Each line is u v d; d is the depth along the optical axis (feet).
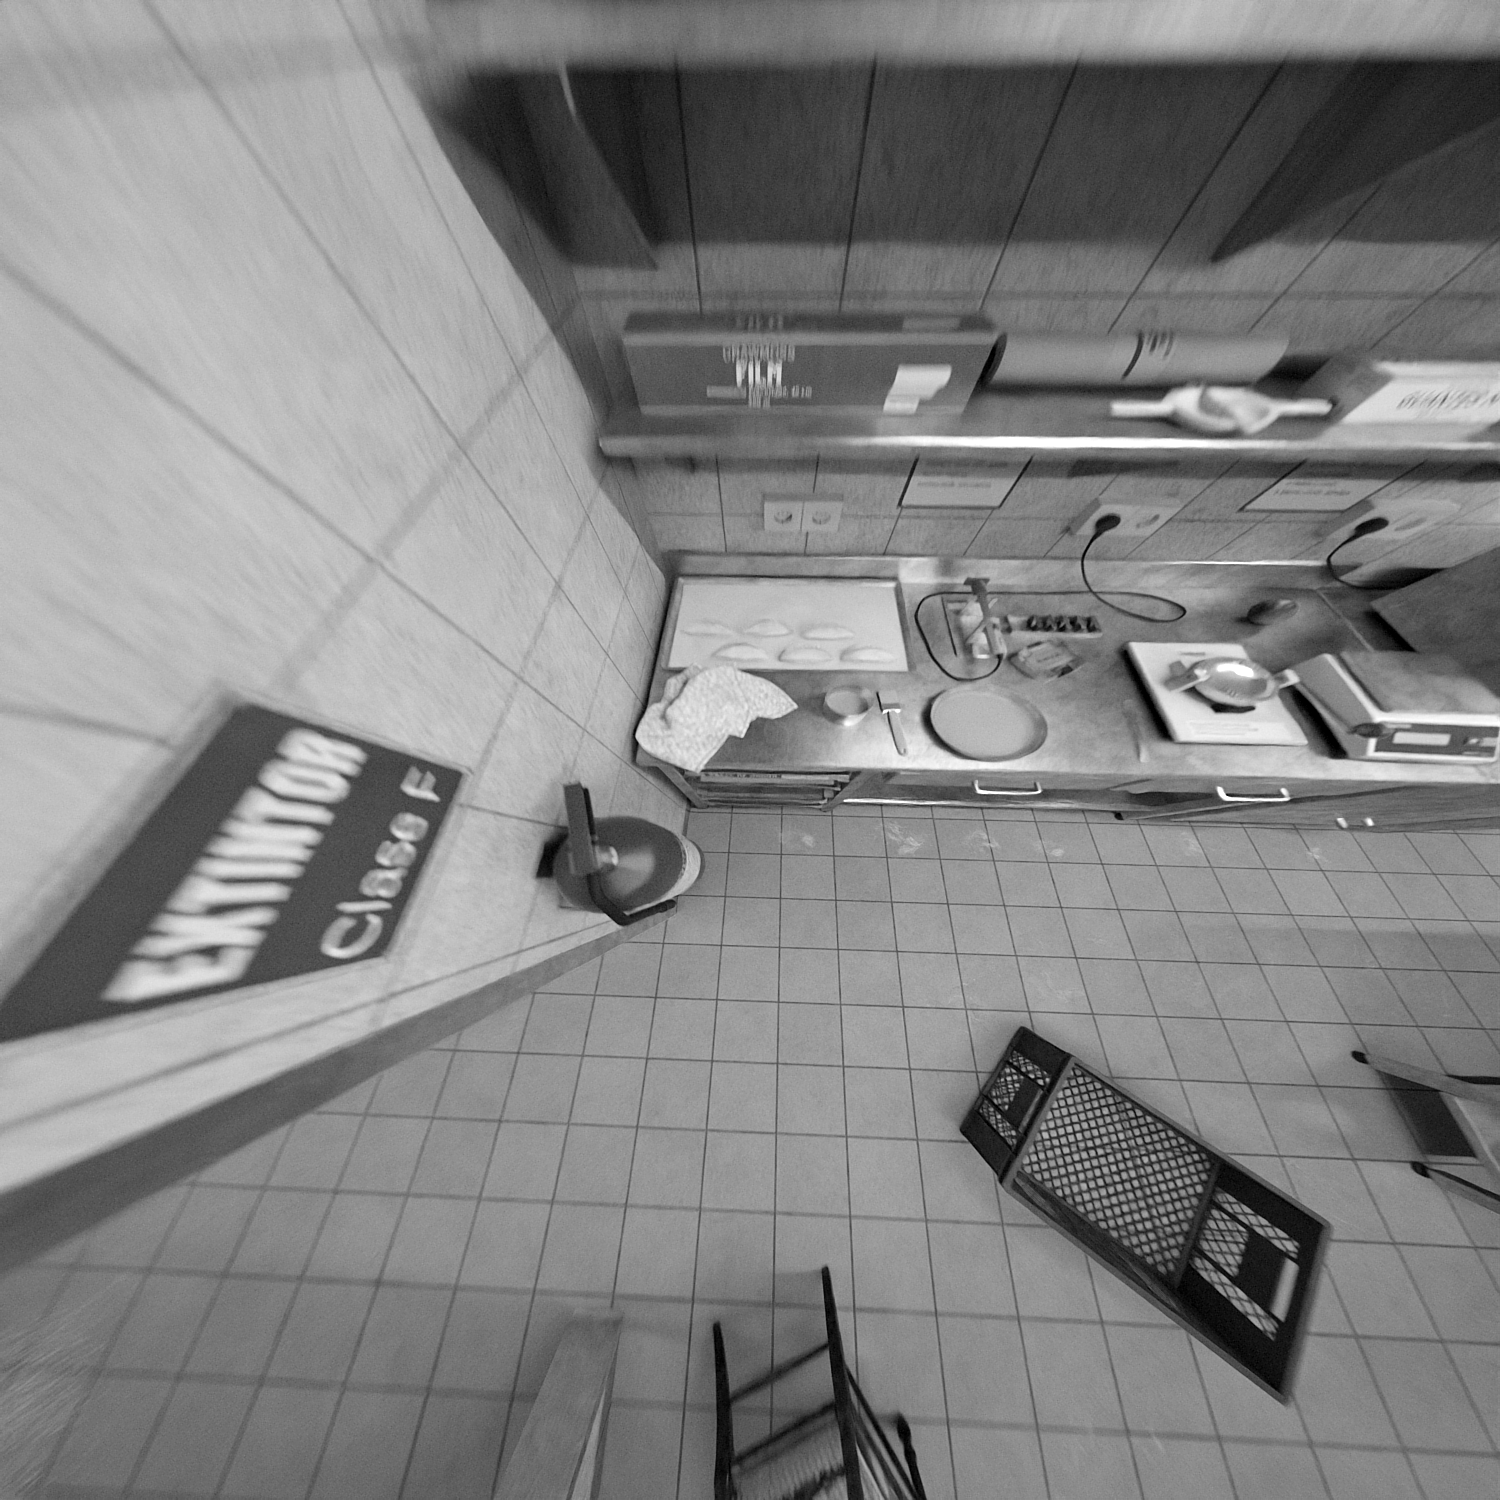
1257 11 0.890
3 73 0.504
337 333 0.895
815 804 4.842
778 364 1.806
